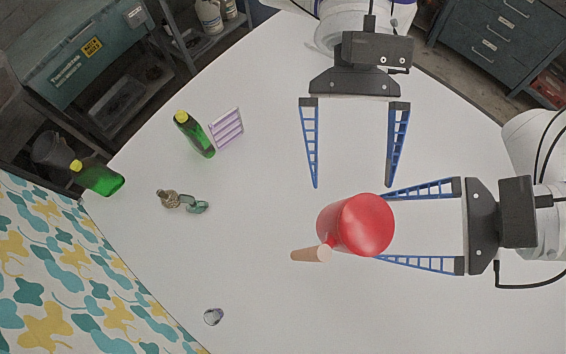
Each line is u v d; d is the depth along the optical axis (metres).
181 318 0.667
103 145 1.706
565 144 0.276
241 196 0.786
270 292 0.691
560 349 0.564
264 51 0.989
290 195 0.783
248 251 0.731
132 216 0.772
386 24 0.266
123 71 1.665
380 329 0.646
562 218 0.192
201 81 0.946
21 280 0.311
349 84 0.311
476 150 0.821
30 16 0.958
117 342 0.398
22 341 0.230
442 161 0.808
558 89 1.444
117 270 0.644
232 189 0.794
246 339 0.648
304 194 0.783
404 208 0.759
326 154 0.825
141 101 1.550
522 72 1.498
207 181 0.805
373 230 0.324
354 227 0.319
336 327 0.653
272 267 0.714
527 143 0.317
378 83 0.311
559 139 0.281
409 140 0.837
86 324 0.370
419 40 1.988
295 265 0.715
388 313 0.660
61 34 0.865
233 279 0.705
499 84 1.828
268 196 0.784
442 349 0.613
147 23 1.175
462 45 1.719
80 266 0.504
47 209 0.560
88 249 0.599
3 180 0.455
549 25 1.109
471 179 0.287
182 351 0.544
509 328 0.613
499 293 0.654
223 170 0.816
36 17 0.991
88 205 0.788
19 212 0.436
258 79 0.937
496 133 0.844
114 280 0.586
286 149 0.834
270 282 0.700
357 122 0.863
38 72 0.840
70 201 0.727
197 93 0.926
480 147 0.824
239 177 0.806
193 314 0.671
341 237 0.317
